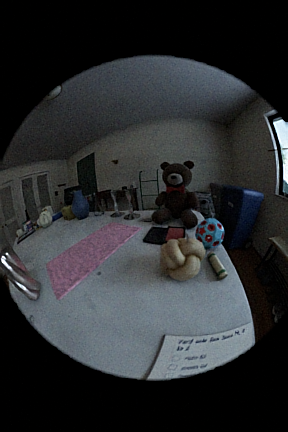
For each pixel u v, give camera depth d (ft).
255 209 2.214
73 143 4.227
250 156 2.371
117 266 0.590
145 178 6.159
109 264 0.603
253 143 1.699
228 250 3.276
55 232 1.083
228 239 3.331
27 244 0.559
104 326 0.182
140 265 0.602
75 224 1.385
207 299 0.304
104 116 2.779
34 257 0.415
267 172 1.575
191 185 5.736
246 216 2.455
